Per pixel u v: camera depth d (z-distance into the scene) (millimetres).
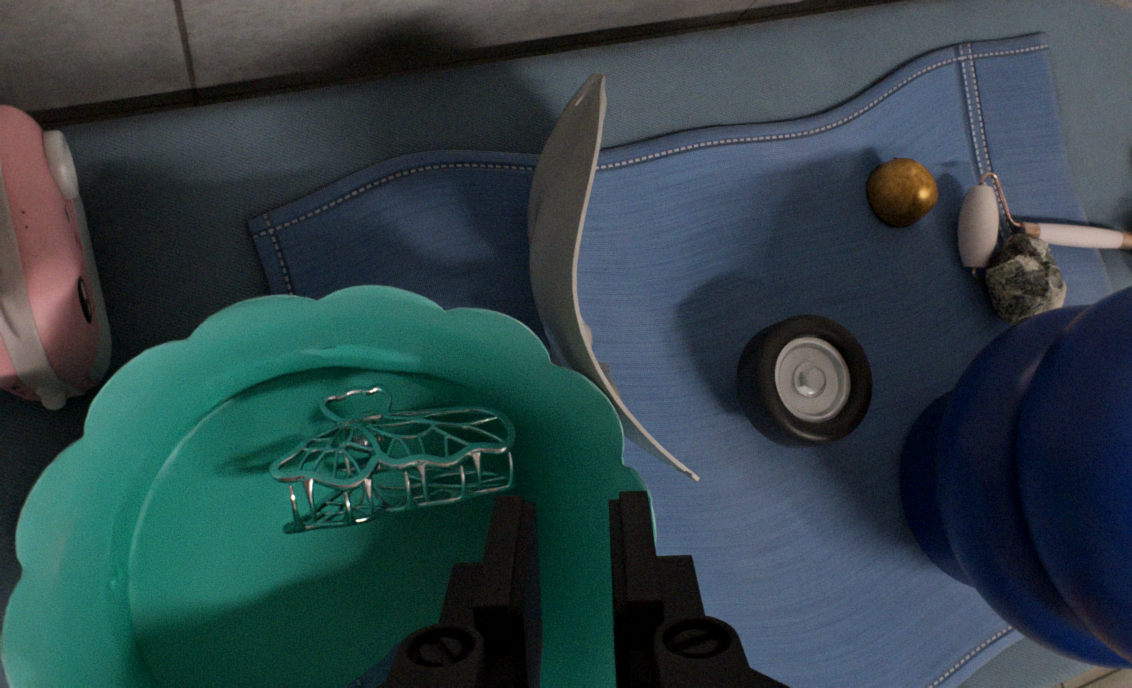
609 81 484
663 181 480
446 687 126
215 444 399
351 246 429
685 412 463
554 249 335
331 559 403
